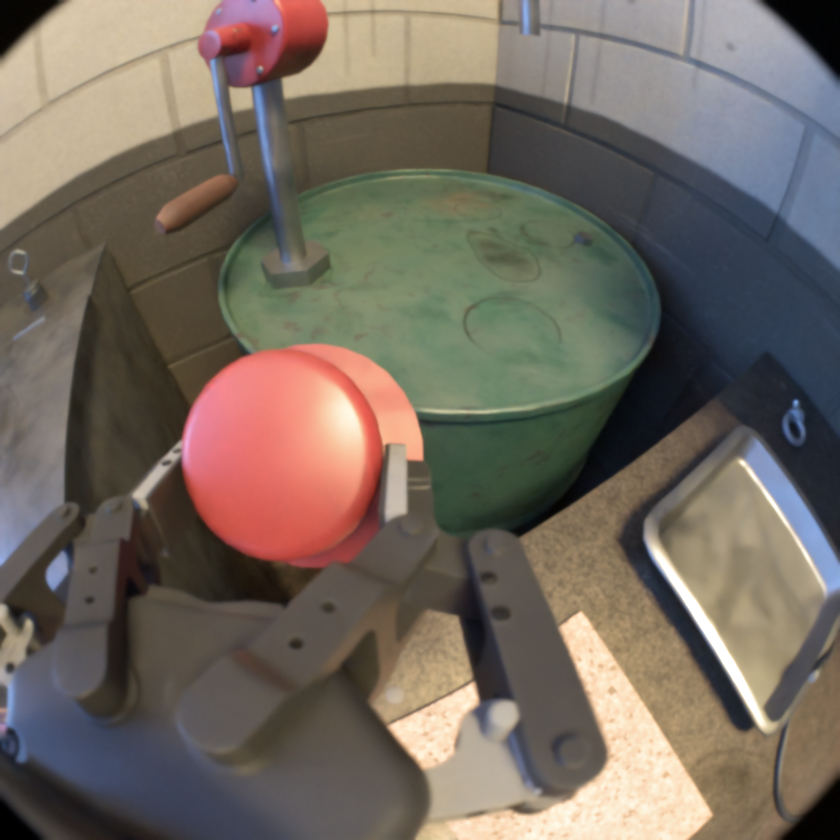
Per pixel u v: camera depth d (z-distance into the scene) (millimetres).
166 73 344
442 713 193
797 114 180
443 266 473
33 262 423
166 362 743
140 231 523
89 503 254
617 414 750
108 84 297
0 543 183
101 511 86
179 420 677
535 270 475
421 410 324
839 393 300
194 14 280
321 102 513
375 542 85
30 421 251
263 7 181
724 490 272
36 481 217
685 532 254
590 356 386
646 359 628
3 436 241
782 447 301
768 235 324
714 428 315
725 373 483
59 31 152
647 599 231
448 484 428
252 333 403
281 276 435
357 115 562
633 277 483
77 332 319
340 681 57
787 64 135
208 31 181
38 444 237
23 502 206
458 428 346
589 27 349
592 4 308
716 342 479
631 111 405
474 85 588
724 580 228
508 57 524
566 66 442
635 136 428
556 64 455
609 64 376
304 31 217
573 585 241
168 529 105
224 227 609
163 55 315
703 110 303
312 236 525
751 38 152
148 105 369
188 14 274
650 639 214
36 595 63
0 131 213
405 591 77
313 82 476
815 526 219
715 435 310
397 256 487
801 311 323
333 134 572
